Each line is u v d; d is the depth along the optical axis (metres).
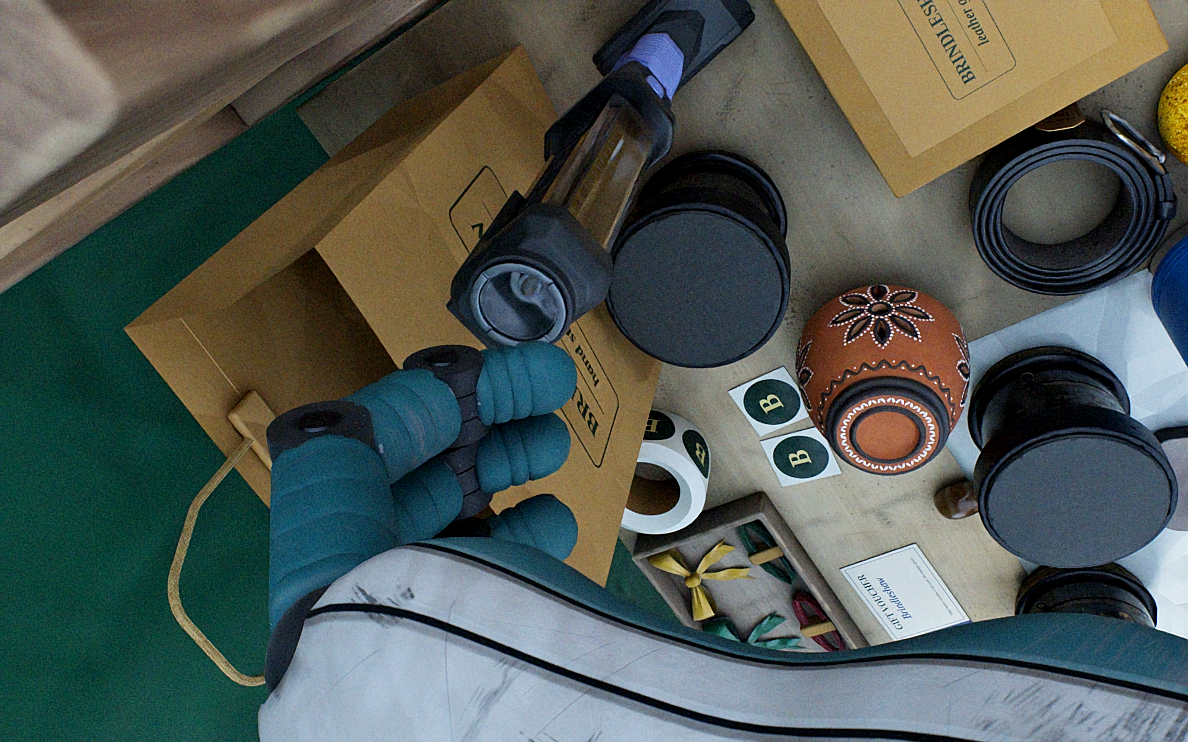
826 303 0.649
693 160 0.618
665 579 0.847
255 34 0.111
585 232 0.324
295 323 0.509
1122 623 0.073
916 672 0.072
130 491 0.619
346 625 0.093
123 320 0.660
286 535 0.116
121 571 0.593
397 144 0.560
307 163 0.891
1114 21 0.493
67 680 0.538
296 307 0.514
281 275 0.510
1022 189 0.613
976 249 0.640
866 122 0.545
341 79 0.662
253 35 0.111
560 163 0.390
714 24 0.567
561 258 0.314
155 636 0.594
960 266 0.649
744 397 0.740
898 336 0.592
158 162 0.509
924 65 0.522
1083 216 0.615
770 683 0.078
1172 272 0.586
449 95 0.593
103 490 0.605
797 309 0.690
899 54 0.522
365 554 0.112
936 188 0.623
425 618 0.089
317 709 0.091
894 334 0.593
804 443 0.753
